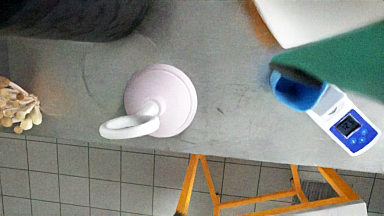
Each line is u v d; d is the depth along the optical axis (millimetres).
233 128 489
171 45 469
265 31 446
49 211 1668
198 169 1487
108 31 390
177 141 507
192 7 451
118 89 498
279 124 477
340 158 478
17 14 217
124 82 494
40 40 495
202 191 1514
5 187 1667
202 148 504
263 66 459
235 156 500
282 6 399
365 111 455
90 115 516
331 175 694
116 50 482
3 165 1633
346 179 1402
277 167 1431
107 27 372
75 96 511
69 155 1564
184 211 739
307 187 1536
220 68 468
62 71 503
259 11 373
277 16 392
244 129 487
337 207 571
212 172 1481
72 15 275
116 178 1560
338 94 391
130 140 518
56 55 498
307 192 1453
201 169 1485
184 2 451
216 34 456
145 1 428
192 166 1021
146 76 459
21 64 510
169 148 512
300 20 395
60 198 1637
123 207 1598
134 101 465
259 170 1447
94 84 501
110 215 1621
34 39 496
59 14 256
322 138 474
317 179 1420
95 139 526
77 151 1552
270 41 449
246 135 489
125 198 1583
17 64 511
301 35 389
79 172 1581
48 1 225
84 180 1589
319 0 398
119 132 295
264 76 462
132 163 1527
